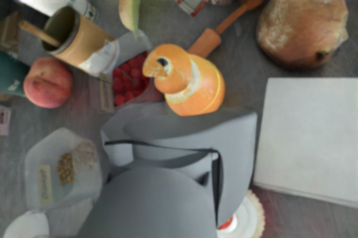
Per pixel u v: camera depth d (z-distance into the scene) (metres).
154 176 0.120
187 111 0.309
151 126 0.159
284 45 0.284
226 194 0.182
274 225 0.285
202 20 0.406
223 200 0.182
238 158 0.183
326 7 0.269
